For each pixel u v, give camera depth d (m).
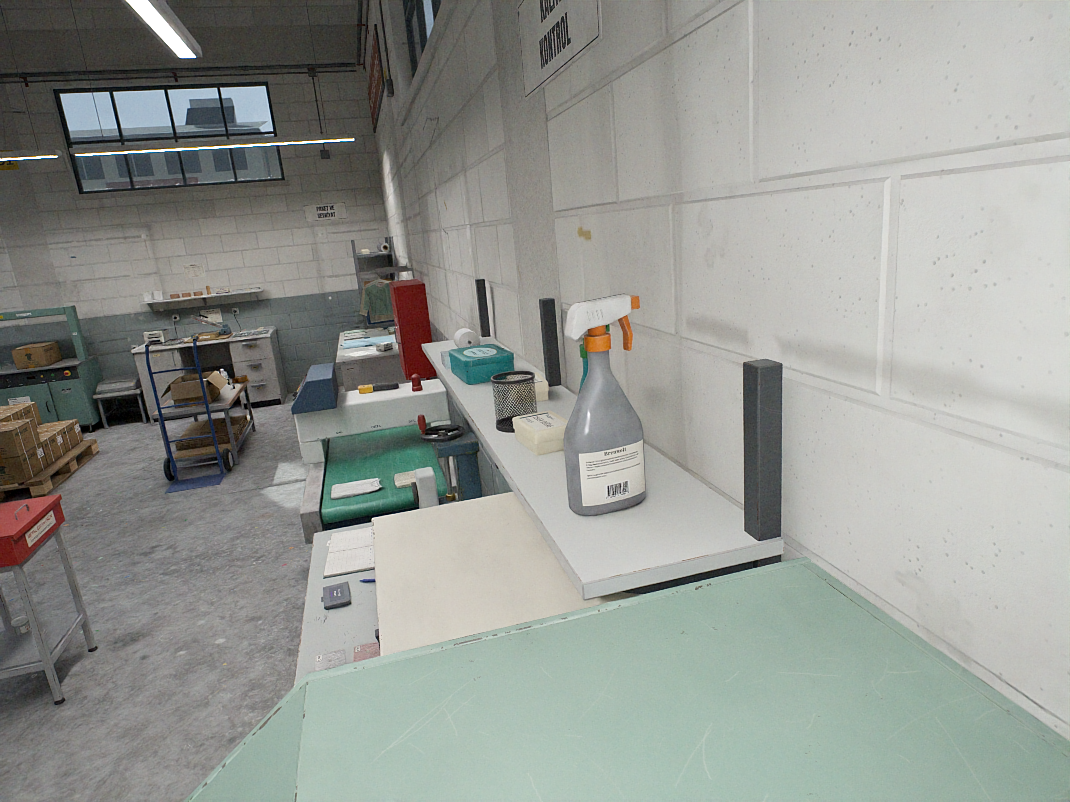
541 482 0.957
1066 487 0.441
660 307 1.003
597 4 1.049
